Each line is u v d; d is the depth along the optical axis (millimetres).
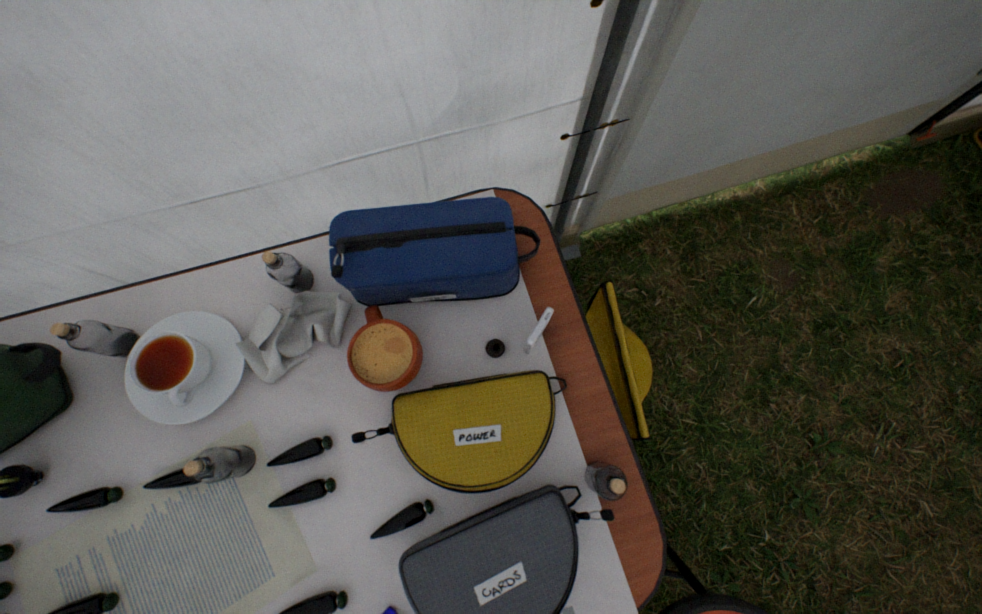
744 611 832
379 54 600
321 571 588
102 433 630
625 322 1421
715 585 1235
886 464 1313
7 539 601
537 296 674
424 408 585
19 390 562
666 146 1082
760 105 1043
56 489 614
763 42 832
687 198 1463
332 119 682
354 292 607
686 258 1470
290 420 632
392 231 567
